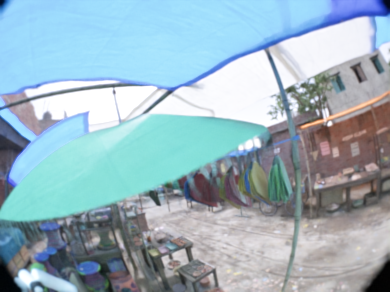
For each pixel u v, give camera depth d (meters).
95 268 0.954
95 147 0.301
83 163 0.231
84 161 0.238
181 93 1.271
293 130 0.602
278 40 0.554
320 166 3.421
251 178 0.639
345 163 2.676
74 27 0.228
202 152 0.207
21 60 0.175
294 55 0.757
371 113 1.844
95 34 0.301
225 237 2.878
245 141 0.217
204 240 2.922
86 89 0.862
